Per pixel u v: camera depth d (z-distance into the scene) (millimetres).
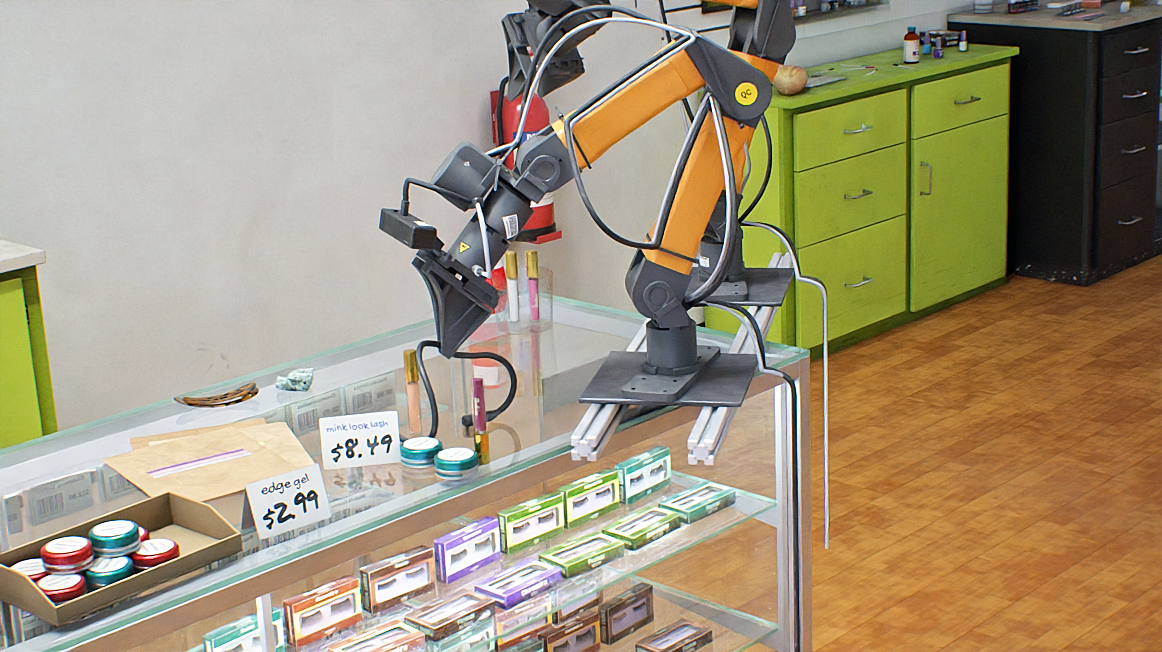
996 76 6040
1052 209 6265
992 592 3933
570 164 2157
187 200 4236
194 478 2092
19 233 3937
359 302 4662
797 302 5458
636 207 5368
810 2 5809
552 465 2145
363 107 4568
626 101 2154
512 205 2170
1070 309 5991
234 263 4361
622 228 5339
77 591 1757
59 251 4015
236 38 4260
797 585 2313
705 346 2356
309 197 4492
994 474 4601
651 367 2251
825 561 4133
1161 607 3822
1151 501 4382
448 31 4730
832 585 4007
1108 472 4577
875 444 4850
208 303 4326
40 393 3571
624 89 2151
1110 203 6241
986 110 6028
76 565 1783
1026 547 4155
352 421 2121
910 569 4069
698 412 2327
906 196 5804
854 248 5609
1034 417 4997
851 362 5547
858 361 5553
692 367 2248
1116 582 3951
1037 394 5181
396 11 4594
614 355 2370
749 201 5440
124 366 4185
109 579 1785
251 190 4362
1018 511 4361
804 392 2486
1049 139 6210
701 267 2673
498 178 2156
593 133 2157
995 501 4429
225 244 4333
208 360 4352
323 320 4587
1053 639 3704
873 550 4180
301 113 4432
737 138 2173
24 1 3856
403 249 4741
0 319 3460
